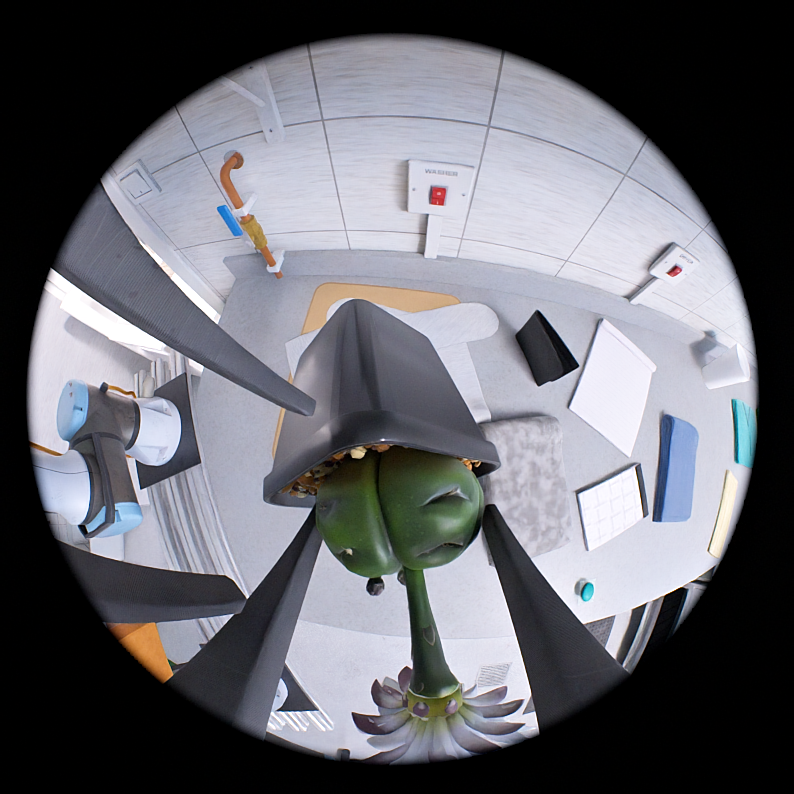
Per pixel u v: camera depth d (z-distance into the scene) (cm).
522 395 42.7
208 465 40.8
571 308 47.0
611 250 32.4
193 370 122.5
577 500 37.8
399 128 22.1
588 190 24.0
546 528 34.9
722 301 27.7
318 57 12.1
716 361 37.2
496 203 31.1
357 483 7.0
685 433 36.6
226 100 15.2
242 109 17.3
